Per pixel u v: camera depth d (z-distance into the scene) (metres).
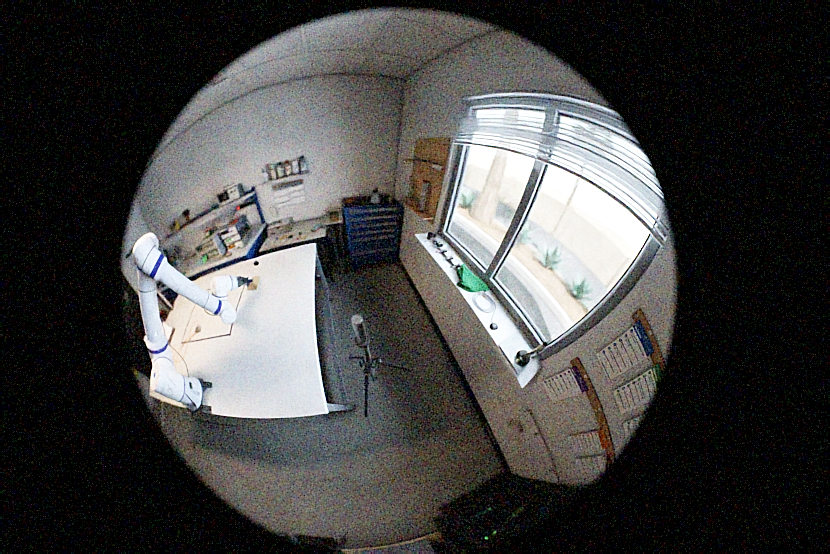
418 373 1.322
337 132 1.144
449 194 1.023
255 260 1.015
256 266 1.001
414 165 1.282
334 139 1.196
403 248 2.093
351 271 2.196
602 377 0.204
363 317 1.700
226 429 0.503
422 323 1.709
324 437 0.821
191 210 0.750
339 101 0.860
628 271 0.149
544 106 0.180
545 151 0.291
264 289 0.852
